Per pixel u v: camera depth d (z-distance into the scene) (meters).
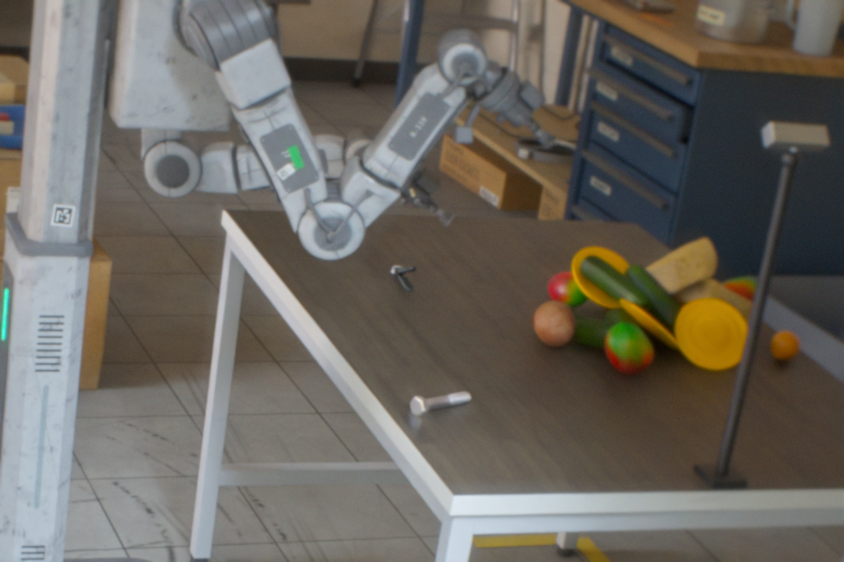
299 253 3.572
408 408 2.962
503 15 7.740
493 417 2.969
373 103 7.805
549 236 3.855
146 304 5.409
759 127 5.189
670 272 3.343
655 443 2.950
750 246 5.346
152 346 5.128
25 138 2.959
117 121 2.834
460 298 3.450
